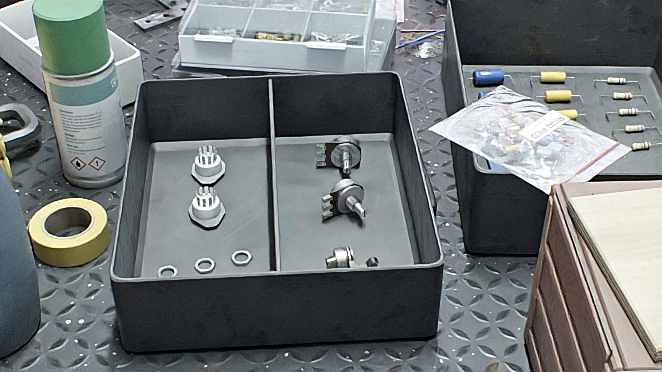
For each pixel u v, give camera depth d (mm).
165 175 752
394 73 753
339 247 688
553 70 869
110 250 692
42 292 659
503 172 640
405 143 721
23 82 863
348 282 588
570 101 832
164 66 884
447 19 822
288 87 756
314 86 757
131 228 659
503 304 650
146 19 943
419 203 665
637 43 854
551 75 850
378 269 583
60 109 703
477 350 618
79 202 704
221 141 782
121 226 616
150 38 923
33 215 721
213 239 695
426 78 868
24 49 836
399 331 617
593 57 863
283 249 686
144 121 750
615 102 831
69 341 624
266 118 772
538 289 582
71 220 707
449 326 634
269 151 777
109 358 613
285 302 594
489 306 649
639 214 515
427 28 938
